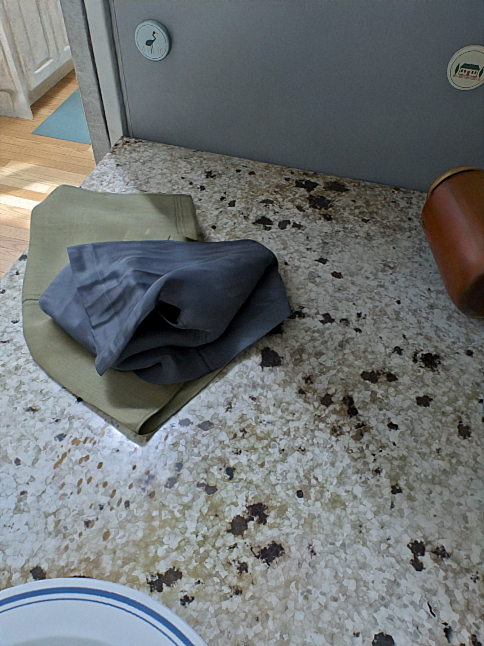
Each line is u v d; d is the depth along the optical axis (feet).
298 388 1.320
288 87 1.778
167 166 1.960
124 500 1.114
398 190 1.912
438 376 1.361
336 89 1.738
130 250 1.457
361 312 1.502
